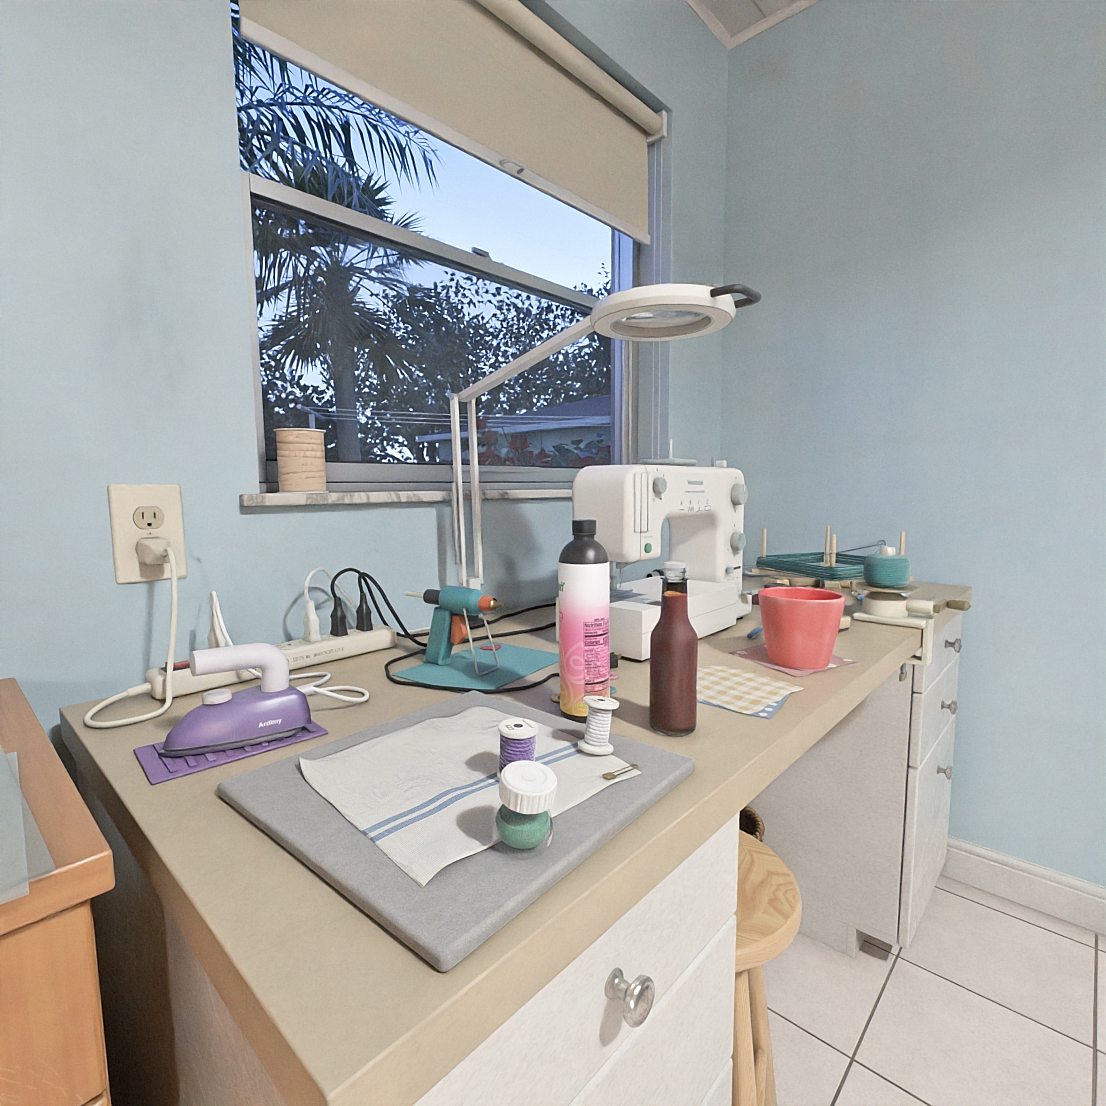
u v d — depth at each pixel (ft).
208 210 2.577
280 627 2.926
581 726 1.896
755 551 5.939
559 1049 1.222
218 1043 1.236
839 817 4.120
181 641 2.611
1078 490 4.259
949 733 4.540
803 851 4.315
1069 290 4.203
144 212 2.410
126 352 2.397
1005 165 4.383
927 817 4.097
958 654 4.624
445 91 3.616
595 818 1.371
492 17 3.865
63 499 2.283
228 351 2.672
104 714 2.136
